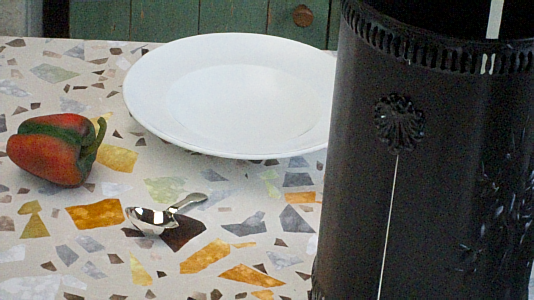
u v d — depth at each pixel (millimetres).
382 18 1183
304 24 2215
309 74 1732
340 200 1304
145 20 2238
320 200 1581
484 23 1367
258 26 2251
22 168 1550
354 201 1286
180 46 1747
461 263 1275
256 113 1707
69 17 2252
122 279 1444
